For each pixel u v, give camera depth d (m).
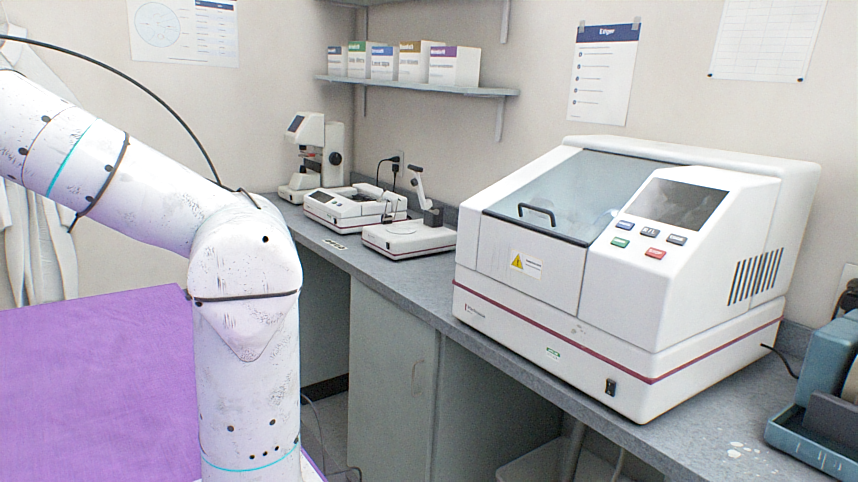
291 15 2.490
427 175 2.383
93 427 0.928
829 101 1.200
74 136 0.574
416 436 1.598
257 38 2.428
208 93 2.367
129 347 1.186
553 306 1.106
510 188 1.296
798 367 1.259
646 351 0.947
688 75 1.431
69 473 0.825
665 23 1.461
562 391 1.097
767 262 1.115
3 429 0.912
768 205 1.040
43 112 0.564
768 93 1.290
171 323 1.304
